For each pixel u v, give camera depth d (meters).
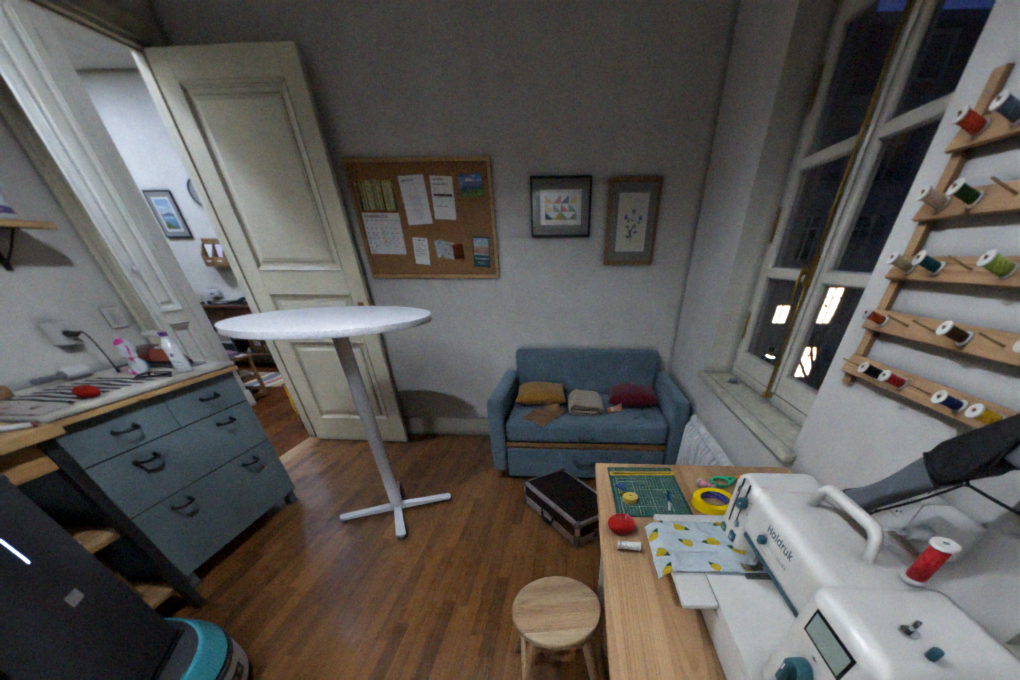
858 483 0.957
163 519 1.642
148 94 3.943
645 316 2.703
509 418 2.484
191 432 1.749
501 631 1.604
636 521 0.986
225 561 1.974
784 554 0.494
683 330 2.587
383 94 2.075
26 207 1.515
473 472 2.785
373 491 2.561
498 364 2.977
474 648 1.534
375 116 2.132
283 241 2.372
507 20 1.889
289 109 1.994
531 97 2.052
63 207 1.612
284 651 1.524
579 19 1.875
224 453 1.918
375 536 2.149
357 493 2.540
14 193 1.482
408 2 1.870
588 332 2.792
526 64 1.978
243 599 1.755
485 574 1.891
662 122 2.085
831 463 1.060
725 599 0.647
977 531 0.659
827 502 0.544
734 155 1.813
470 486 2.616
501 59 1.972
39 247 1.556
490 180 2.266
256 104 1.987
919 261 0.721
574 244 2.458
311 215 2.273
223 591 1.797
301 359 2.859
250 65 1.898
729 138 1.882
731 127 1.861
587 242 2.447
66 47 3.443
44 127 2.430
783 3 1.404
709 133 2.102
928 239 0.787
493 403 2.328
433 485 2.628
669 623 0.712
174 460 1.679
